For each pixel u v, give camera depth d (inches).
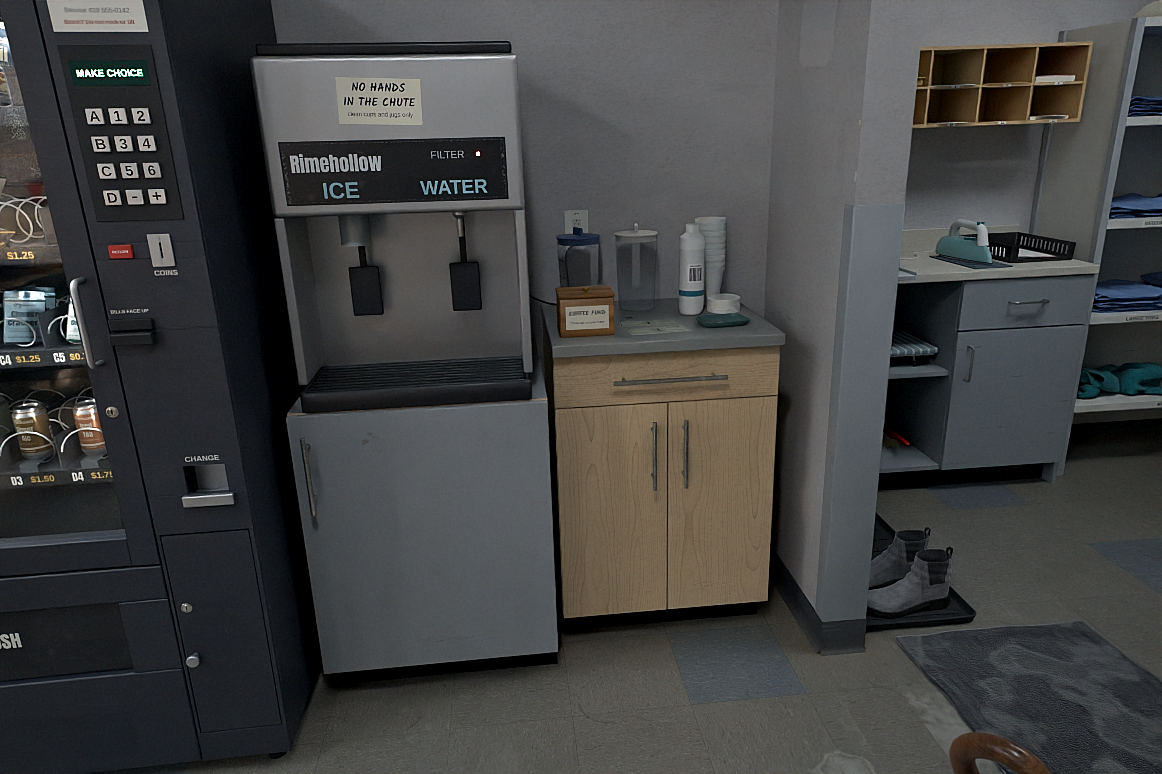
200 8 62.23
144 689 70.20
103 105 55.89
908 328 130.56
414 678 85.98
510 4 86.39
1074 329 118.40
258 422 69.68
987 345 117.66
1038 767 29.75
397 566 77.96
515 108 67.27
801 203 85.90
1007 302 115.91
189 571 67.29
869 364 78.13
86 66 55.04
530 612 81.20
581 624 93.29
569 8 87.15
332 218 76.27
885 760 73.50
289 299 70.40
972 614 93.40
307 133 66.08
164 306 60.50
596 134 91.46
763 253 97.91
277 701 72.10
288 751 76.51
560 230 94.33
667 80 90.52
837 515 82.97
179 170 57.73
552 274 95.82
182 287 60.22
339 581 77.76
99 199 57.68
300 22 84.75
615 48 88.89
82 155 56.70
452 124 67.08
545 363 95.52
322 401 72.53
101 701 70.09
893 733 76.66
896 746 75.09
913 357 122.19
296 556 79.10
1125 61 111.50
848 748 74.96
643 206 94.54
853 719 78.52
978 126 127.01
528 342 73.97
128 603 67.57
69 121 56.04
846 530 83.64
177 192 58.09
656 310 91.67
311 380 75.76
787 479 95.38
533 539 78.70
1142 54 125.97
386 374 77.72
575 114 90.54
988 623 92.82
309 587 83.29
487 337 81.48
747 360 81.63
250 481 66.69
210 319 61.16
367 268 76.13
